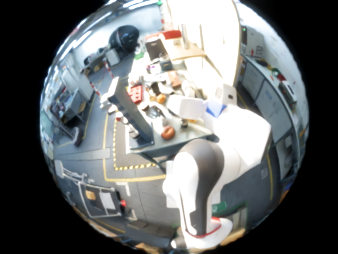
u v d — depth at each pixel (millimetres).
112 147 1768
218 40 351
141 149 820
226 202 1029
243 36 1064
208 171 137
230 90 244
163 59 1190
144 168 1509
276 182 824
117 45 3110
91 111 2443
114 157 1656
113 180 1433
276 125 1081
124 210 1117
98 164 1613
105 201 1037
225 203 1023
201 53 560
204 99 938
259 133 142
